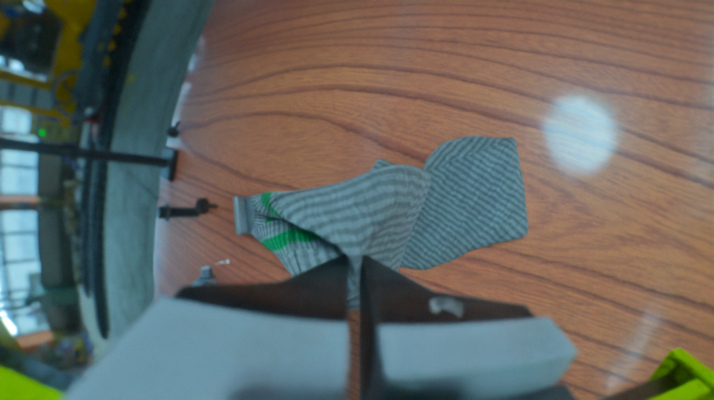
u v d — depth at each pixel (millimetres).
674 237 124
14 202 4552
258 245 304
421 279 220
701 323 110
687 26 107
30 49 2125
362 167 243
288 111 283
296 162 277
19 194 4939
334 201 100
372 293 61
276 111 291
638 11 124
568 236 166
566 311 165
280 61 291
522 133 181
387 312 51
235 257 326
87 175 4253
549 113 170
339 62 253
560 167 168
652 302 131
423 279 219
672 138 123
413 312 51
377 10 233
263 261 301
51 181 5781
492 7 182
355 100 245
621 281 144
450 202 199
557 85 165
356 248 89
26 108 2257
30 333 5651
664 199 128
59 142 5711
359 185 104
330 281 67
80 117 2831
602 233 153
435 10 206
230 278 333
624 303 142
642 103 132
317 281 66
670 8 111
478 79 194
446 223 203
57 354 6580
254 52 316
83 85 2667
